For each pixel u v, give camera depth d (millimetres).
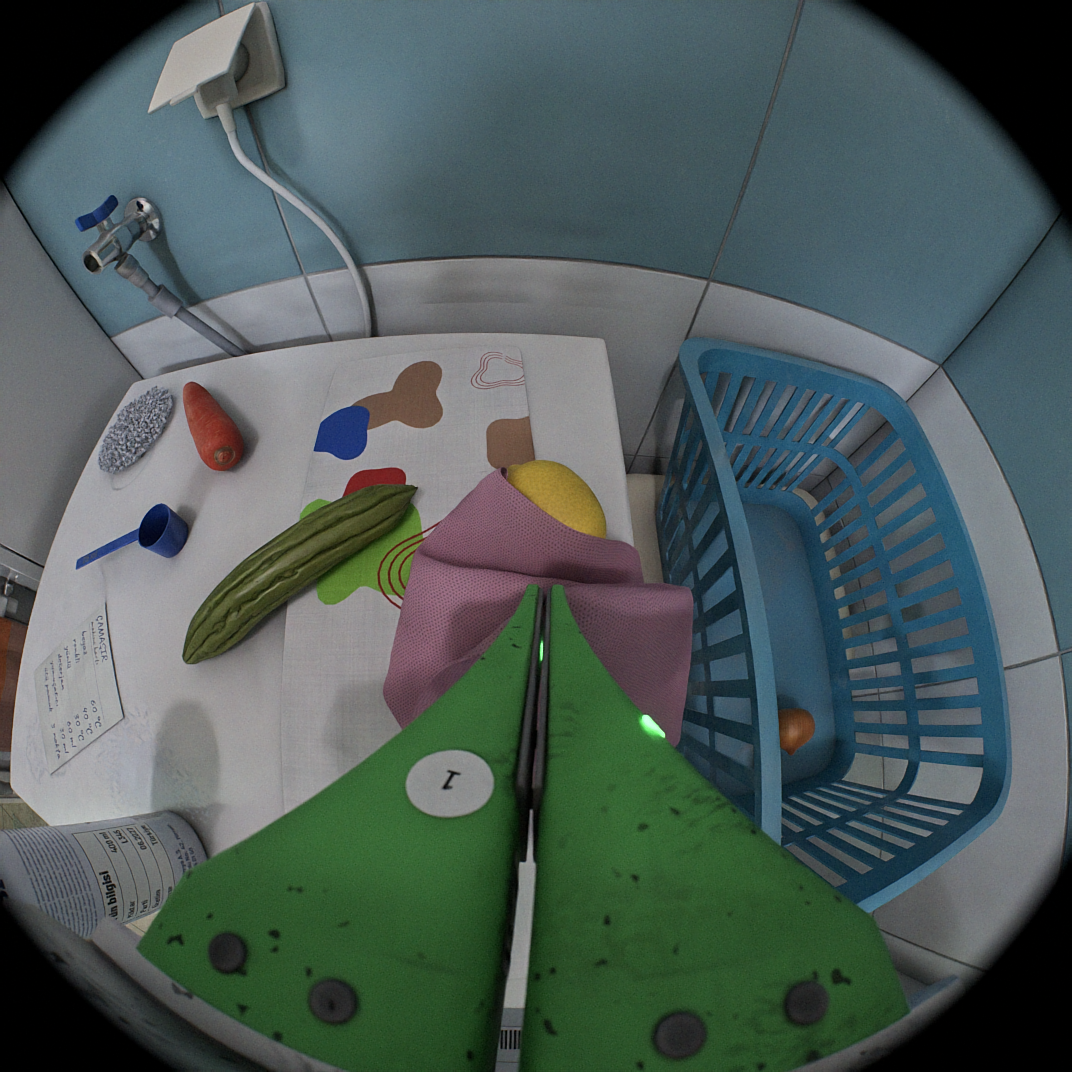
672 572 487
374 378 293
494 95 158
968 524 281
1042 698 147
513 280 314
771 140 157
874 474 453
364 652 204
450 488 249
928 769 282
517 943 138
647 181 215
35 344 177
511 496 187
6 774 223
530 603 96
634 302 329
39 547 226
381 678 199
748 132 158
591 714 56
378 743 184
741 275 280
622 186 223
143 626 202
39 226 114
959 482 293
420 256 287
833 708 405
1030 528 189
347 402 282
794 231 224
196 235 218
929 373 314
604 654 141
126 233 160
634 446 546
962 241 152
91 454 272
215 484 253
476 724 54
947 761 218
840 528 537
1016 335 168
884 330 286
